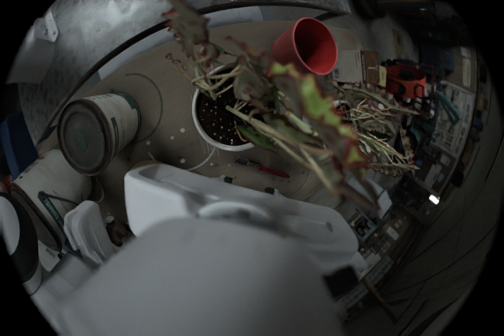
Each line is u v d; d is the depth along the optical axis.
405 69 0.859
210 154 0.307
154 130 0.241
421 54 1.497
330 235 0.083
